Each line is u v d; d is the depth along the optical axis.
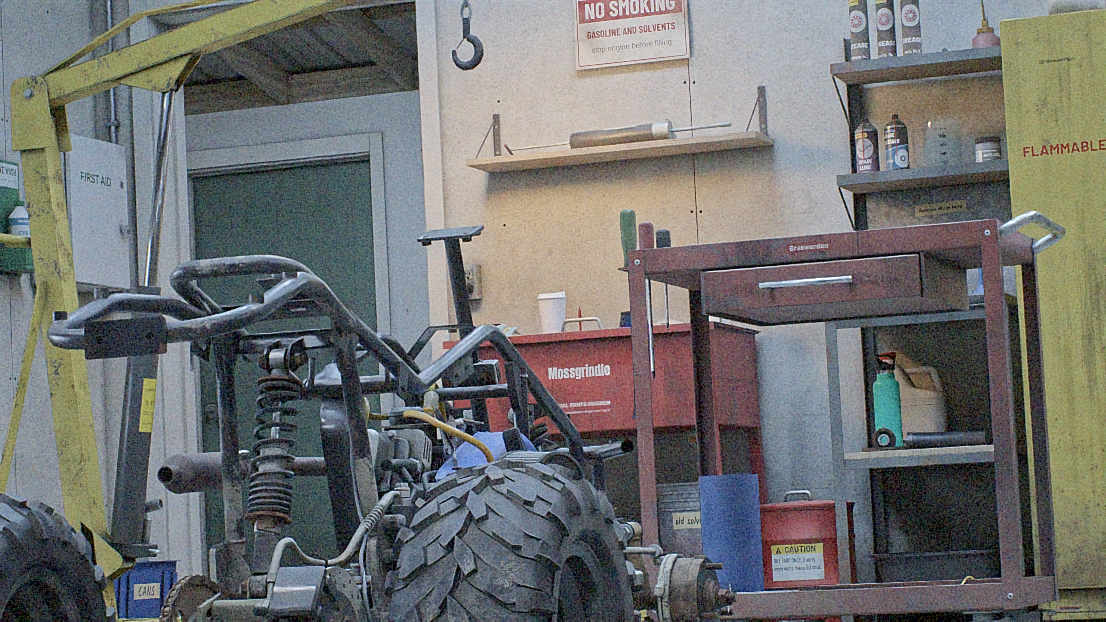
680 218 8.082
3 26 8.276
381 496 3.455
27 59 8.397
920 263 5.371
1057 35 7.286
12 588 3.098
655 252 5.325
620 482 8.090
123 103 8.742
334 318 3.135
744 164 8.026
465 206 8.317
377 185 11.912
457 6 8.370
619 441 3.970
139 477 6.135
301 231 12.124
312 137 12.052
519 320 8.233
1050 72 7.285
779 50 8.013
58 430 6.197
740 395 7.740
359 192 12.040
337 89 12.026
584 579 2.984
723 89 8.063
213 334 2.840
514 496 2.842
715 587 3.754
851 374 7.875
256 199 12.209
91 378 8.624
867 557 7.823
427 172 8.349
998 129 7.777
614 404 7.581
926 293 5.143
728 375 7.638
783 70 8.004
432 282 8.319
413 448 3.472
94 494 6.188
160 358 8.633
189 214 12.273
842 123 7.933
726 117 8.054
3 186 8.193
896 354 7.834
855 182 7.654
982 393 7.742
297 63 12.189
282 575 2.954
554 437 7.869
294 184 12.150
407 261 11.858
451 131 8.349
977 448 7.269
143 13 6.216
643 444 5.304
